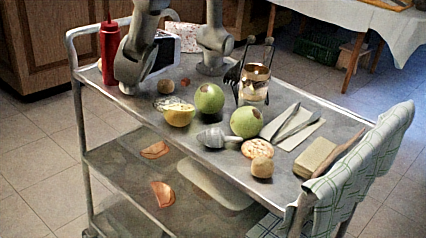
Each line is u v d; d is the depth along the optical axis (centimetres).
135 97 104.4
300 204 70.0
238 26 346.3
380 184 215.9
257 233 104.3
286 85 119.1
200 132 93.5
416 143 255.6
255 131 89.2
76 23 243.9
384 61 374.1
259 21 366.5
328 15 274.0
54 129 228.4
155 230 146.2
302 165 81.6
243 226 111.0
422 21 240.7
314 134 97.9
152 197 117.1
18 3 212.3
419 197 209.9
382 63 369.2
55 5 228.3
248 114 88.6
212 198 117.1
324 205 66.6
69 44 110.3
